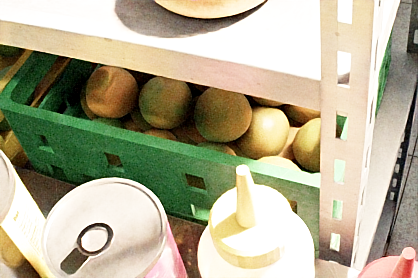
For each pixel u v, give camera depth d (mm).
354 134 388
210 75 406
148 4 436
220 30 407
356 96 361
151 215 403
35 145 798
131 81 822
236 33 403
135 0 441
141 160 716
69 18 439
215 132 762
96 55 440
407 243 1351
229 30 406
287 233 316
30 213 456
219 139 771
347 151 404
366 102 361
